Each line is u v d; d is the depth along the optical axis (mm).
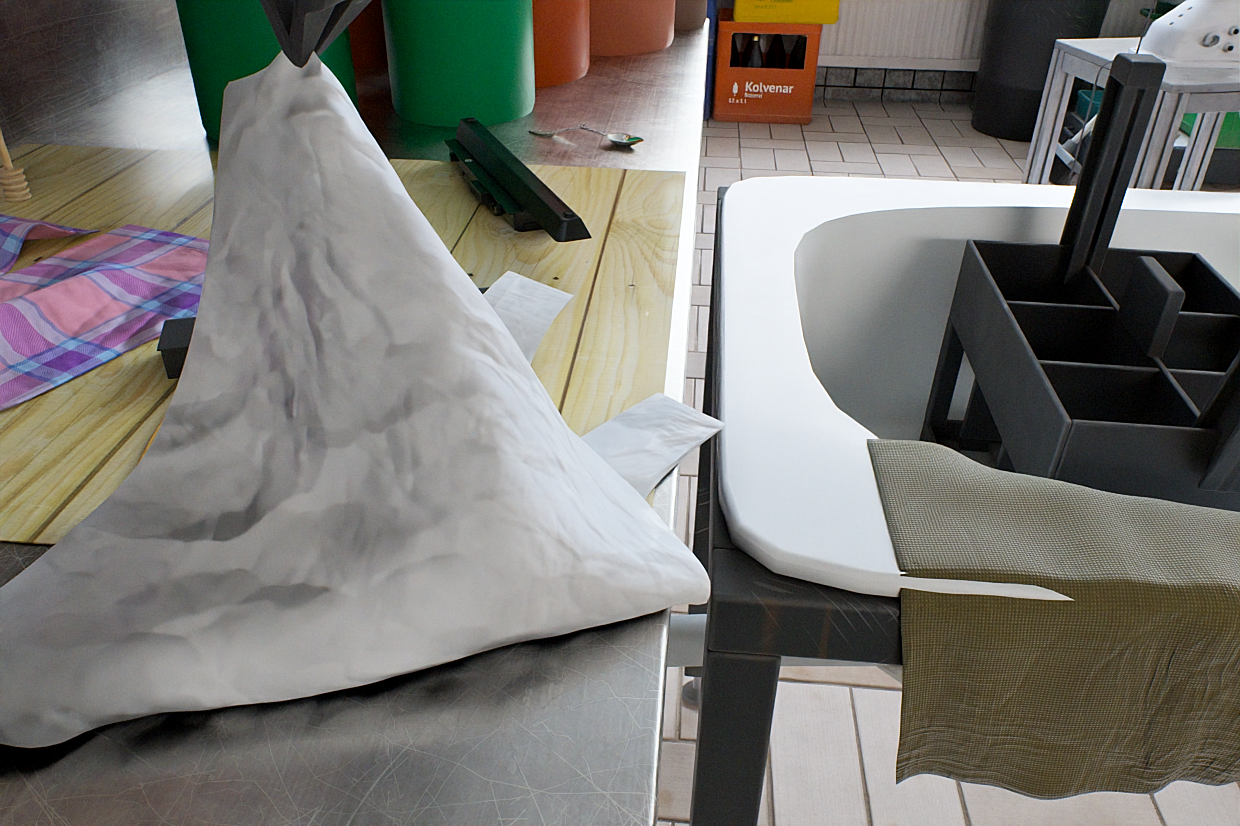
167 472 469
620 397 567
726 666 519
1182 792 1279
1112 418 730
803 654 509
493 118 1040
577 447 439
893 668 693
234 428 466
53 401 556
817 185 977
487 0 977
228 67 927
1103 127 824
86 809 335
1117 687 497
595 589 390
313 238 431
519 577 375
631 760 354
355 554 386
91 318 637
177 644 356
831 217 905
